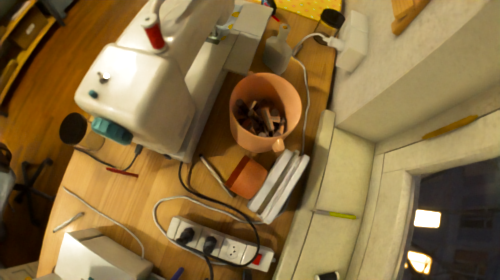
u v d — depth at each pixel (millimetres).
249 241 460
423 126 345
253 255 413
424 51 225
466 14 142
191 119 427
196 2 304
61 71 1376
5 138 1140
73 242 314
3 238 865
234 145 528
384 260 318
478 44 154
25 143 1158
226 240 419
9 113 1210
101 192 459
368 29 458
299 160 420
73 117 402
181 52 288
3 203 633
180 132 384
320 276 393
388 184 406
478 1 120
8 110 1217
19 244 911
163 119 292
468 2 136
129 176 480
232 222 471
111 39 1502
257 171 432
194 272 425
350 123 479
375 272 324
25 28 1157
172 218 424
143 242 435
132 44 270
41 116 1241
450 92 248
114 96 241
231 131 498
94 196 454
